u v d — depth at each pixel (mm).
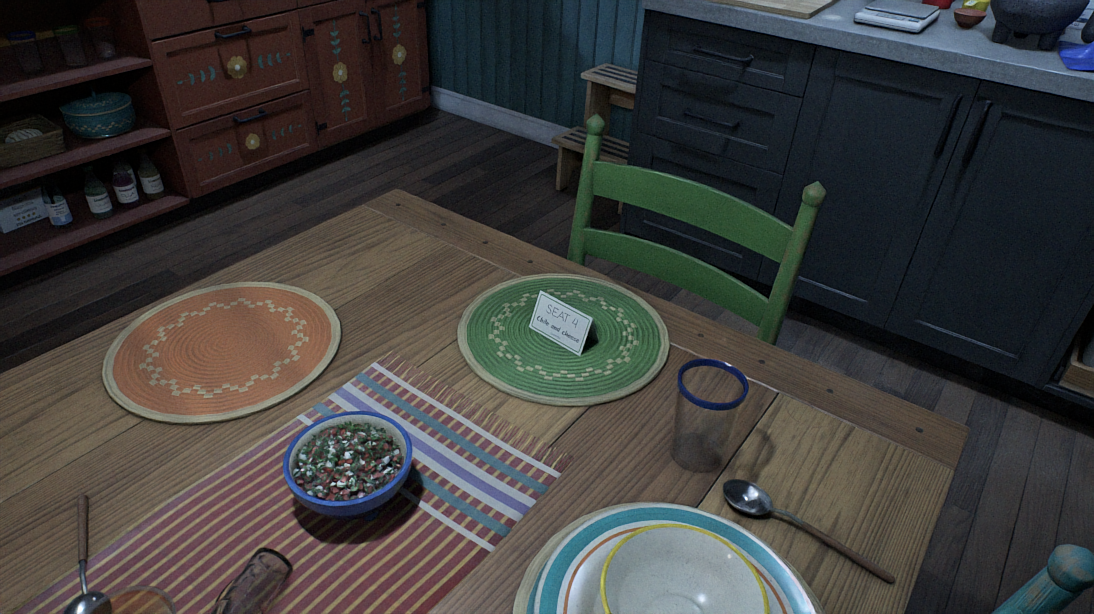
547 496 787
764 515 778
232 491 773
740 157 2182
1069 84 1611
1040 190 1760
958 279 1970
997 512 1745
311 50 2829
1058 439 1955
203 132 2594
